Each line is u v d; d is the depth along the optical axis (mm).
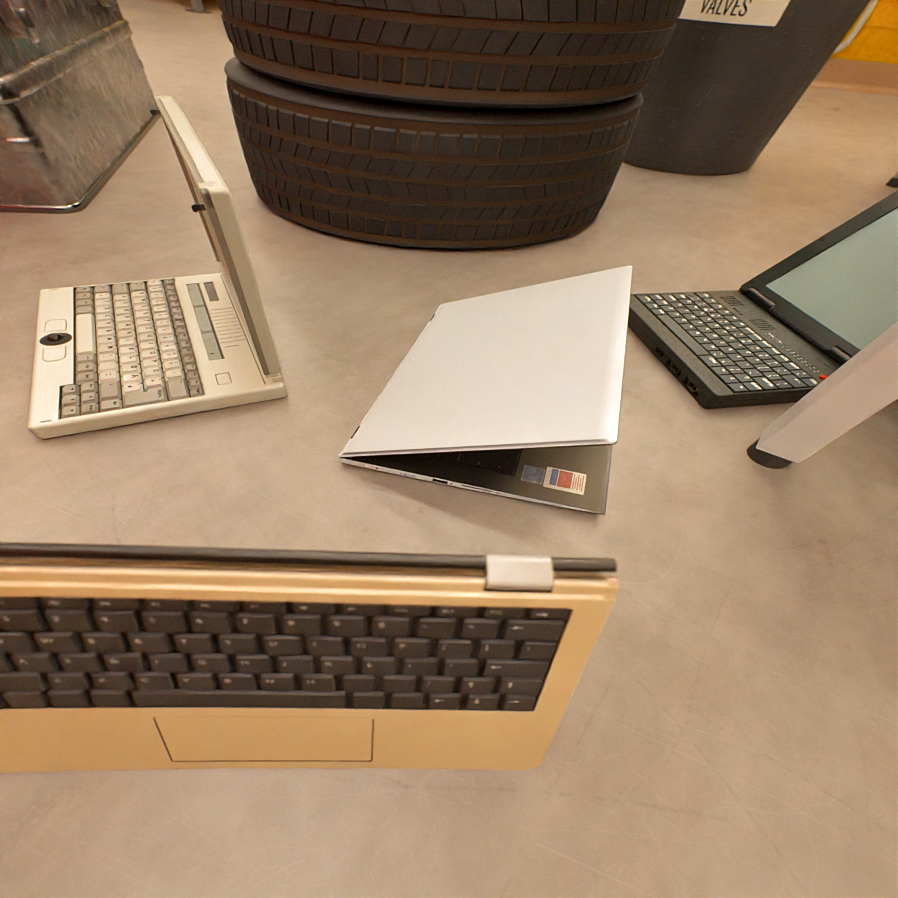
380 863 248
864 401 371
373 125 612
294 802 263
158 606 191
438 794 268
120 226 763
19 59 699
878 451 489
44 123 733
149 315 553
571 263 763
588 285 506
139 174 929
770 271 644
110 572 183
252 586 188
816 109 1739
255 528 383
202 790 265
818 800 278
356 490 416
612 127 690
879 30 1905
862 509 433
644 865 254
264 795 264
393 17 520
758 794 278
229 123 1219
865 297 556
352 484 421
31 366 509
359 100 610
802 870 257
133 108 1068
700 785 279
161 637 203
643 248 821
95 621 201
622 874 251
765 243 865
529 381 404
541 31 534
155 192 871
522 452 443
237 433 456
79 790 263
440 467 424
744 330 594
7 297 599
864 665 333
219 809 260
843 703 315
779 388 513
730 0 893
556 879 248
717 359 545
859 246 581
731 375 524
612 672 319
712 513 420
